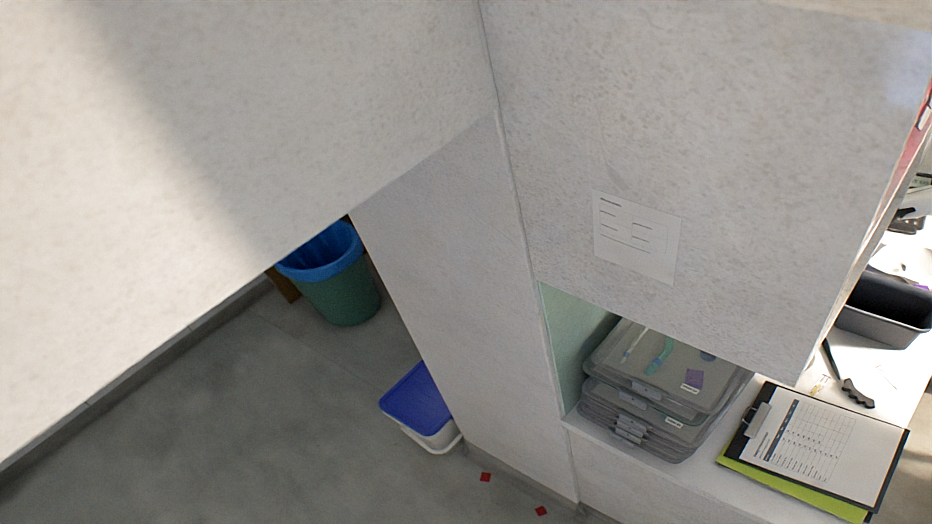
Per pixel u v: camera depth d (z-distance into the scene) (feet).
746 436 4.246
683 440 3.867
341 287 8.197
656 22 1.738
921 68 1.408
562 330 3.838
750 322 2.475
